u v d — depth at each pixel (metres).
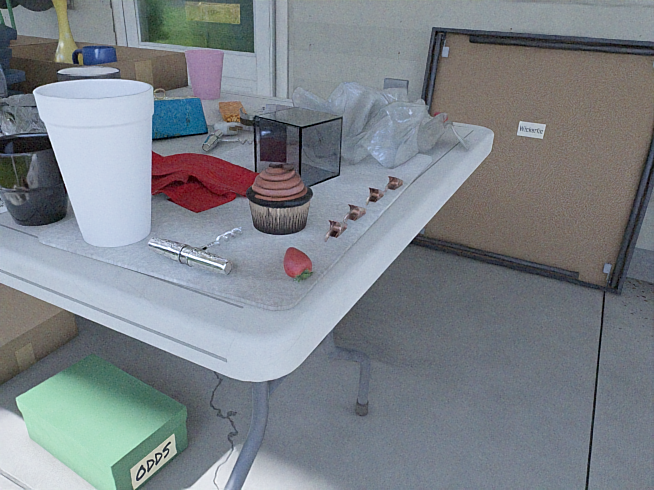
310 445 1.231
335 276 0.454
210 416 1.302
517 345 1.603
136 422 1.118
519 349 1.585
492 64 1.922
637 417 1.346
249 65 2.404
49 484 1.114
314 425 1.287
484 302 1.817
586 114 1.821
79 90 0.481
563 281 1.967
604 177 1.840
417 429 1.286
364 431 1.274
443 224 2.142
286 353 0.386
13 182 0.485
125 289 0.424
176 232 0.514
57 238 0.494
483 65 1.937
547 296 1.866
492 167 2.004
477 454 1.222
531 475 1.174
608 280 1.891
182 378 1.423
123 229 0.475
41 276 0.460
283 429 1.272
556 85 1.843
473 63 1.951
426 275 1.975
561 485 1.153
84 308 0.447
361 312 1.738
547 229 1.964
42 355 1.476
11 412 1.293
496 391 1.416
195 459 1.184
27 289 0.479
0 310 1.236
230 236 0.510
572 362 1.538
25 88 1.077
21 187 0.488
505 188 2.000
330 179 0.668
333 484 1.137
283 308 0.403
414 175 0.692
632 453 1.239
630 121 1.767
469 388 1.423
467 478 1.161
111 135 0.429
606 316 1.763
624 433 1.295
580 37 1.758
